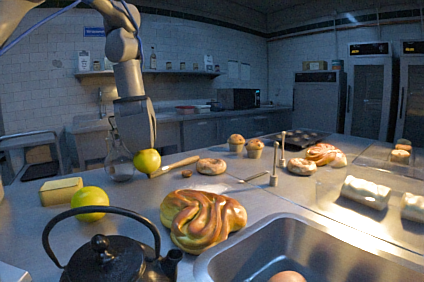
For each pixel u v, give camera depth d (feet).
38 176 4.494
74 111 6.401
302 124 7.962
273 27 10.981
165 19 7.747
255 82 11.499
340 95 6.626
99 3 1.043
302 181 1.585
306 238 0.720
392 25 5.908
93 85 6.650
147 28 7.397
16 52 4.787
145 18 7.251
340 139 3.004
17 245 0.745
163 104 8.470
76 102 6.391
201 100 9.557
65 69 5.937
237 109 8.421
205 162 1.880
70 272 0.459
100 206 0.502
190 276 0.726
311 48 9.341
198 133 7.111
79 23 5.854
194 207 1.006
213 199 1.099
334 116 6.746
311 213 1.125
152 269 0.557
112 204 1.277
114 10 1.155
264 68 11.779
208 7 8.815
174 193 1.148
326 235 0.651
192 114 7.183
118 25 1.257
